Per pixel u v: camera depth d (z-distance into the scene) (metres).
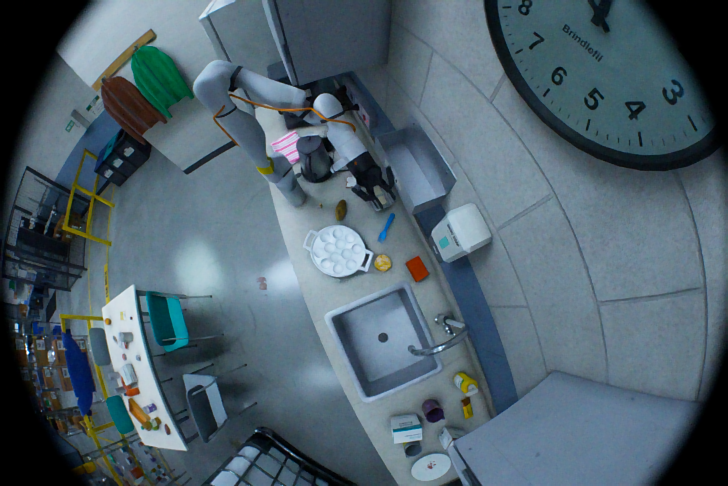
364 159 0.560
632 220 0.140
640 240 0.133
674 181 0.064
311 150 0.854
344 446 1.495
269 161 0.712
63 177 1.102
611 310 0.196
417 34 0.359
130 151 1.856
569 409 0.216
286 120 1.105
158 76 0.844
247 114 0.477
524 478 0.147
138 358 0.921
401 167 0.723
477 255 0.596
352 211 1.020
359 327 1.083
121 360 0.916
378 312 1.101
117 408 0.784
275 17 0.291
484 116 0.343
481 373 0.796
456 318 0.892
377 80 0.691
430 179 0.687
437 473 0.706
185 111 1.394
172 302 1.339
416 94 0.521
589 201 0.205
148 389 0.891
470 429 0.778
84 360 0.836
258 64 0.936
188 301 1.775
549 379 0.335
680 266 0.071
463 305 0.819
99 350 0.901
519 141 0.295
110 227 1.972
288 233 0.995
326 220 1.010
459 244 0.492
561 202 0.260
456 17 0.238
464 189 0.533
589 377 0.242
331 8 0.318
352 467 1.431
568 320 0.301
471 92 0.338
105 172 1.706
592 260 0.226
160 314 1.056
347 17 0.356
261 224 1.962
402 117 0.671
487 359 0.734
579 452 0.122
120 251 1.883
